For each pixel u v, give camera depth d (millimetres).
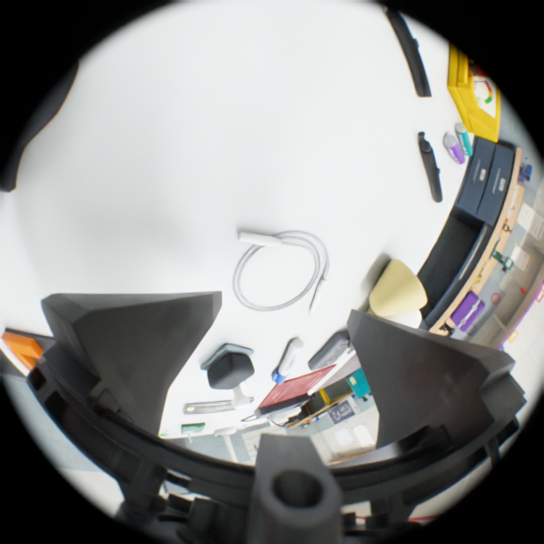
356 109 86
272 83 65
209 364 189
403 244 204
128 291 108
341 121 90
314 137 93
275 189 108
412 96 81
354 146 104
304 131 89
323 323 238
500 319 724
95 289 94
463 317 853
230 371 167
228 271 133
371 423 1816
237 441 2261
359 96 79
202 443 2048
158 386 50
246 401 221
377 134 102
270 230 125
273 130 84
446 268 1283
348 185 124
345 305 232
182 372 194
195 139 73
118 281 100
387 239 183
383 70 64
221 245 118
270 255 138
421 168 137
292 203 118
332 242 154
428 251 257
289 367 249
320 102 78
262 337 203
